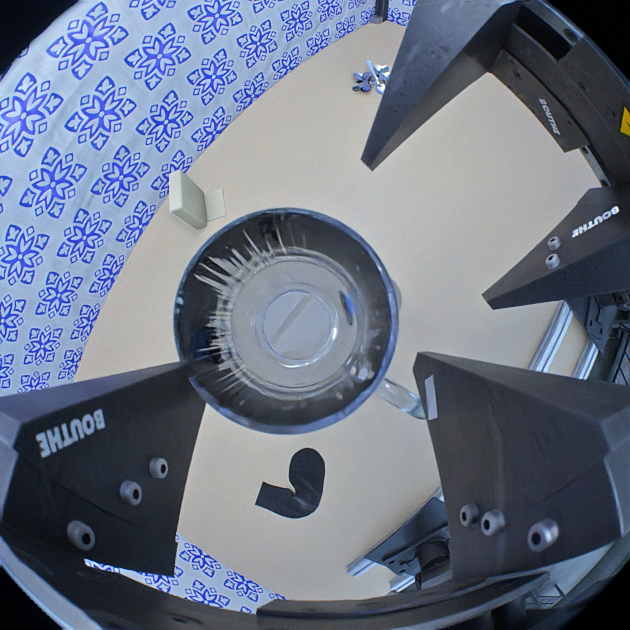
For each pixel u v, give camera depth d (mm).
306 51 444
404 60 58
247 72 393
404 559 386
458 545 54
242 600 385
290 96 472
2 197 159
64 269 352
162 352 485
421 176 444
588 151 62
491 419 52
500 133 426
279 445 460
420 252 444
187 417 89
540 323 416
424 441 436
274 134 473
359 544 441
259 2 239
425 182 444
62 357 445
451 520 62
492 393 53
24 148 150
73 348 471
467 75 66
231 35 282
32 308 312
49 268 316
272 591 456
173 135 388
